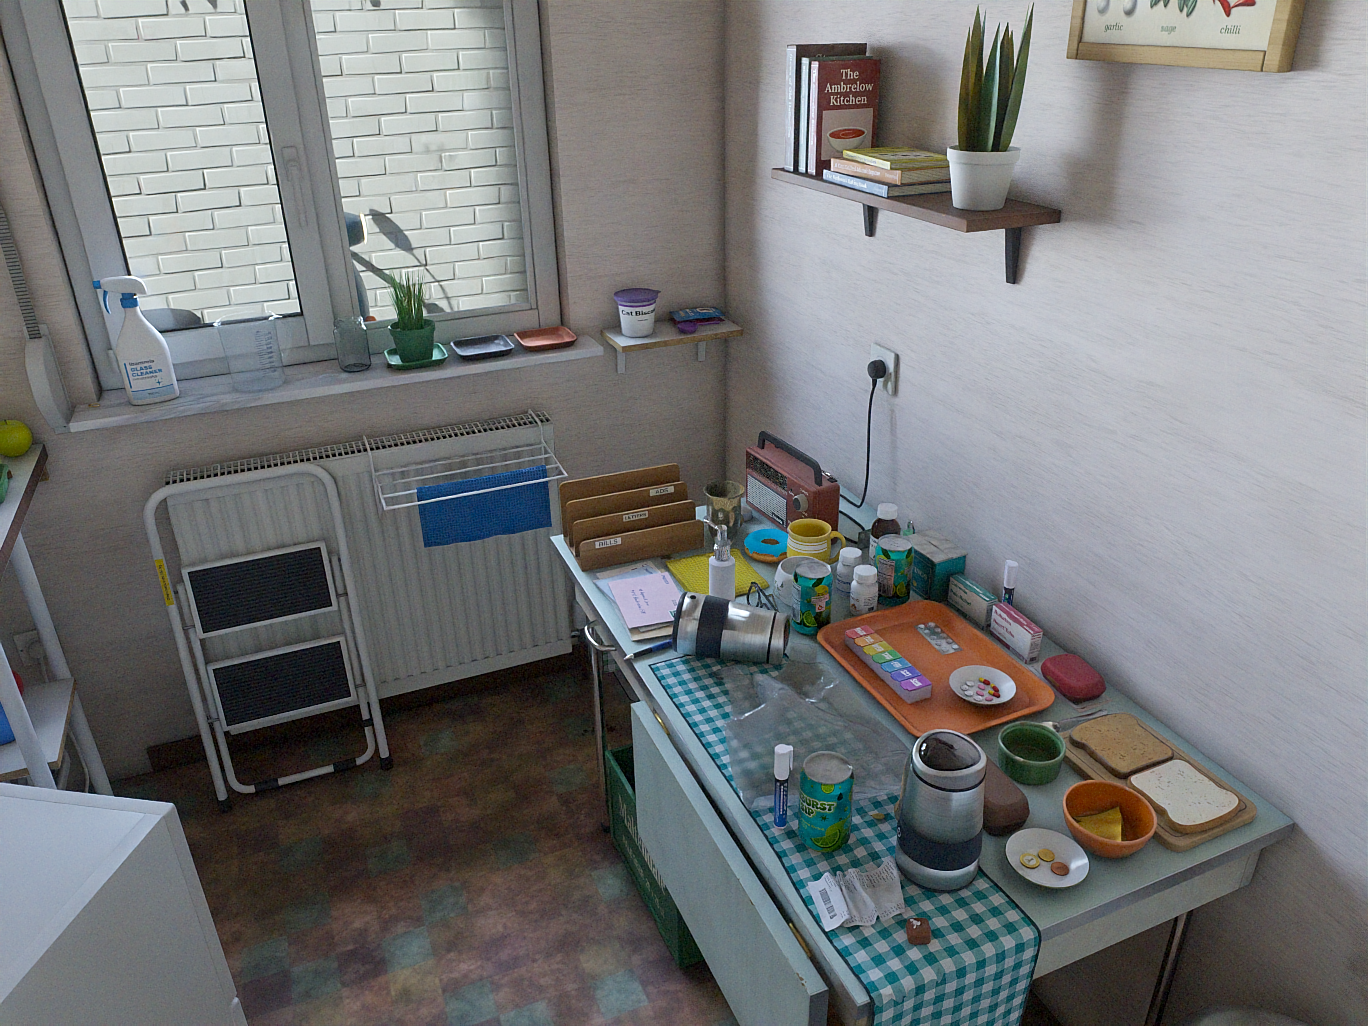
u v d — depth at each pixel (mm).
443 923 2092
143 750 2501
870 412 2015
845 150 1720
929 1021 1128
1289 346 1177
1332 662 1202
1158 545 1423
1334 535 1169
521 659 2693
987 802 1274
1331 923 1270
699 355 2653
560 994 1935
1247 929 1401
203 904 1405
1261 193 1172
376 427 2404
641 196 2429
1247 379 1238
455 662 2618
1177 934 1440
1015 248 1565
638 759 1611
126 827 1292
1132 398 1417
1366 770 1186
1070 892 1198
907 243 1842
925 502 1949
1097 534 1532
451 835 2319
